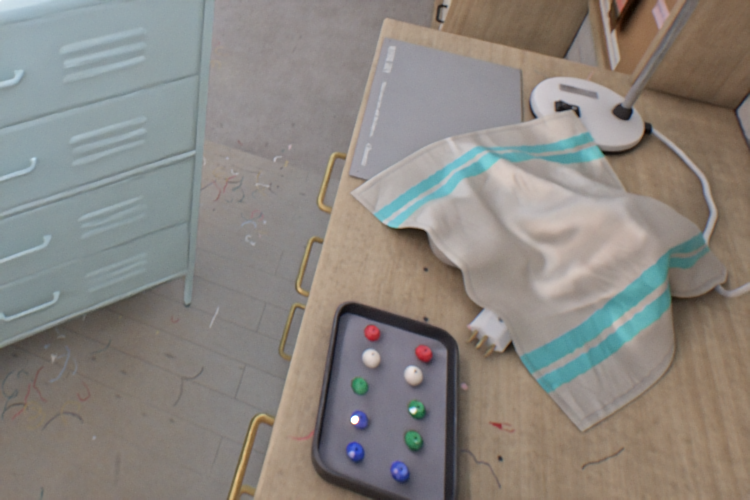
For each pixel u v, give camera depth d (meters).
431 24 2.403
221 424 1.370
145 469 1.300
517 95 0.949
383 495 0.533
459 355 0.646
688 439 0.591
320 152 1.983
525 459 0.574
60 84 0.979
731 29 0.879
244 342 1.510
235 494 0.685
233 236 1.737
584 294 0.683
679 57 0.926
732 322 0.682
